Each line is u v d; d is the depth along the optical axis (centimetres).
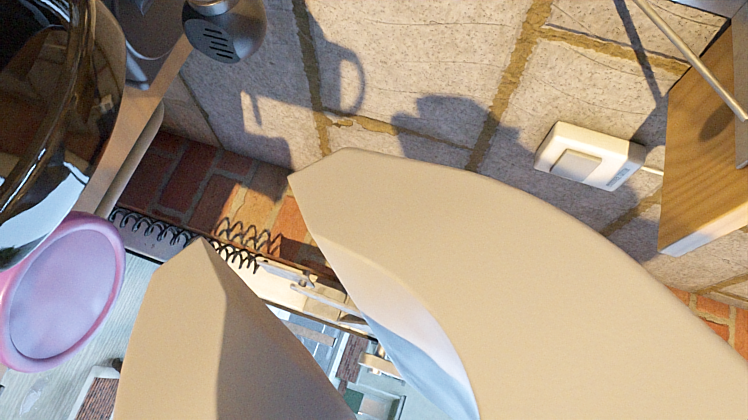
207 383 5.9
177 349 6.7
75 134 9.3
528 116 48.2
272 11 46.6
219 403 5.7
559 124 46.5
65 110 9.0
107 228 27.4
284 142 74.2
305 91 58.4
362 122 60.7
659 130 43.1
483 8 37.6
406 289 5.9
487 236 6.0
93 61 9.5
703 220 27.7
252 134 75.4
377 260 6.4
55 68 11.1
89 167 10.0
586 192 57.6
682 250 31.1
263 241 78.4
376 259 6.4
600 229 65.0
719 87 26.0
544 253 5.5
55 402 168.3
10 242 9.1
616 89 40.4
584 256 5.3
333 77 53.7
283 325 12.0
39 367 24.8
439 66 45.9
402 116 56.3
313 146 72.0
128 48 29.2
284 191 82.0
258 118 69.5
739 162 25.0
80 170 9.8
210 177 83.3
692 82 34.1
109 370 199.2
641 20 33.3
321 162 9.4
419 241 6.4
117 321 195.4
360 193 7.9
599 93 41.6
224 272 8.7
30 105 10.7
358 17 43.4
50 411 166.6
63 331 26.3
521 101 46.5
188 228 81.4
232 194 81.9
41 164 8.8
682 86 35.7
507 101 47.2
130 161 53.4
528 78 43.2
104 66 9.9
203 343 6.6
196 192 82.2
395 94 52.7
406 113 55.4
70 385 174.8
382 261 6.4
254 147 80.0
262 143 77.4
